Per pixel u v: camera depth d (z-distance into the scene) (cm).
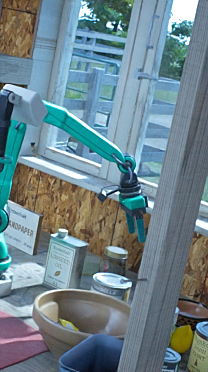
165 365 174.2
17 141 203.5
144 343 125.4
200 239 239.5
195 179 122.2
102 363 166.1
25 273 235.0
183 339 195.0
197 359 184.3
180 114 117.2
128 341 126.3
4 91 152.1
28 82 285.7
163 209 120.3
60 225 280.0
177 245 124.0
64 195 277.9
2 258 212.1
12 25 291.9
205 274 238.9
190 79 115.7
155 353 129.2
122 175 211.8
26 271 237.0
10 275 217.6
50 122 203.6
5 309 204.4
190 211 124.0
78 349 157.8
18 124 201.3
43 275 236.5
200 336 183.6
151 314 124.3
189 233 125.9
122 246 260.8
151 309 123.8
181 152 117.5
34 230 252.0
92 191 267.2
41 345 186.3
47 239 274.5
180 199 120.5
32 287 224.4
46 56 290.2
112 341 165.5
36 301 180.8
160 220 120.8
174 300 128.8
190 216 124.5
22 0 287.6
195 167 121.1
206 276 238.7
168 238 121.2
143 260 123.4
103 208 265.7
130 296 233.3
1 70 273.6
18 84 291.2
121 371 127.7
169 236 121.3
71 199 275.7
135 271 257.5
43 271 240.1
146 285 123.3
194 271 241.6
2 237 213.6
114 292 203.3
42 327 173.1
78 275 223.1
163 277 123.7
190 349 202.4
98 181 274.7
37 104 154.4
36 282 229.2
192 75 115.4
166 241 121.0
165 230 120.3
